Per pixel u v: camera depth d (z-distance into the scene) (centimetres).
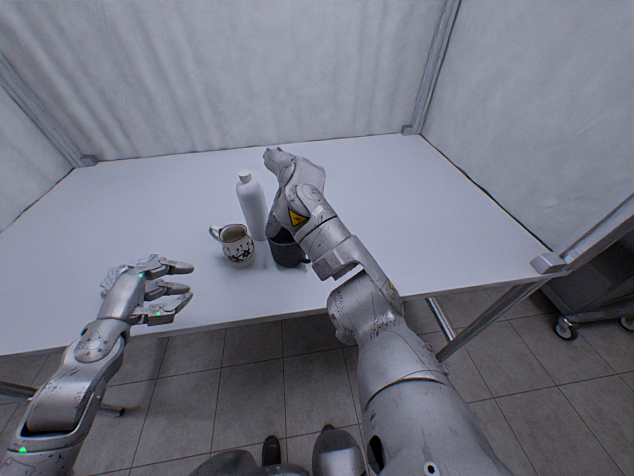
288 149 101.6
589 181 48.8
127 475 87.3
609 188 45.8
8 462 21.1
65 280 56.6
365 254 24.6
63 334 47.2
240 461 45.0
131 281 35.5
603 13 43.8
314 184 28.5
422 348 16.5
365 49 85.0
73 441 23.7
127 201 78.8
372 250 59.6
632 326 114.5
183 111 90.9
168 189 83.0
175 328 47.2
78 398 24.3
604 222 44.3
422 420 11.5
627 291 96.7
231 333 123.3
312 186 27.0
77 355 27.1
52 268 59.4
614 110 43.6
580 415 94.6
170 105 89.6
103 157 99.4
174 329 47.1
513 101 62.4
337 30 80.2
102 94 83.6
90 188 85.4
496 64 65.9
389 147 99.3
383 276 23.8
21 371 114.1
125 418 99.5
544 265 51.6
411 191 76.7
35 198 81.2
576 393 99.7
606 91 44.3
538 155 57.8
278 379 107.6
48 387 23.9
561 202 54.3
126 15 70.9
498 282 52.0
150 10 70.6
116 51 76.2
